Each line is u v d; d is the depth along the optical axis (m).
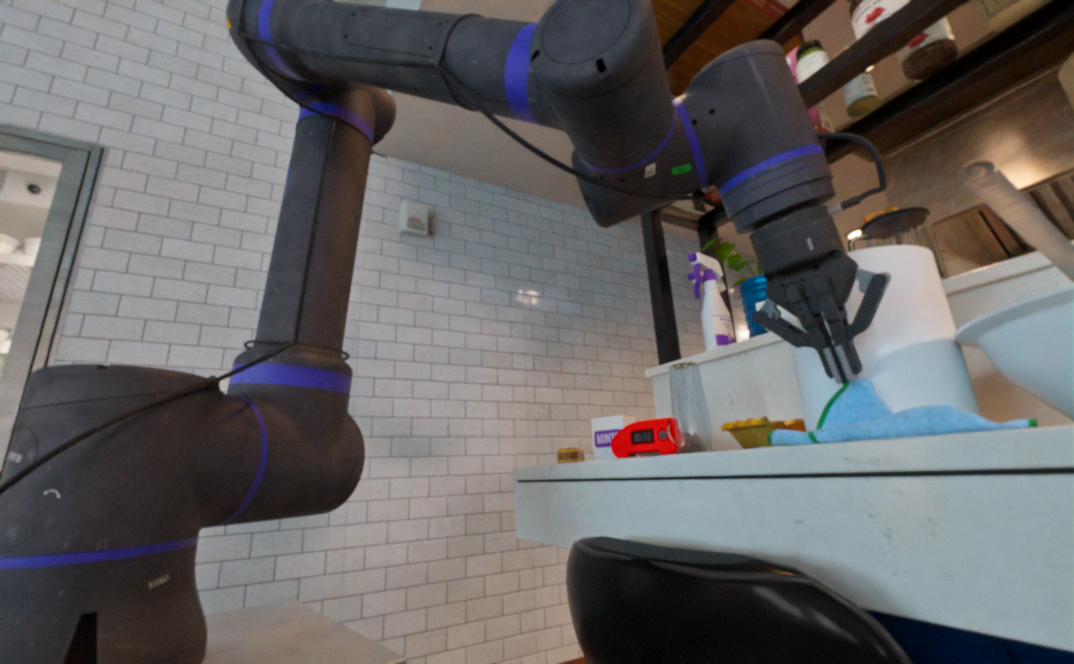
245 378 0.609
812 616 0.327
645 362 2.622
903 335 0.474
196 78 1.876
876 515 0.372
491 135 2.095
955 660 0.547
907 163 2.247
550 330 2.369
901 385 0.464
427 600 1.755
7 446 1.328
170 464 0.458
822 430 0.427
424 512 1.836
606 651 0.487
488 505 1.967
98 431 0.425
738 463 0.480
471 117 1.985
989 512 0.315
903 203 2.245
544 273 2.452
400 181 2.192
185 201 1.736
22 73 1.602
